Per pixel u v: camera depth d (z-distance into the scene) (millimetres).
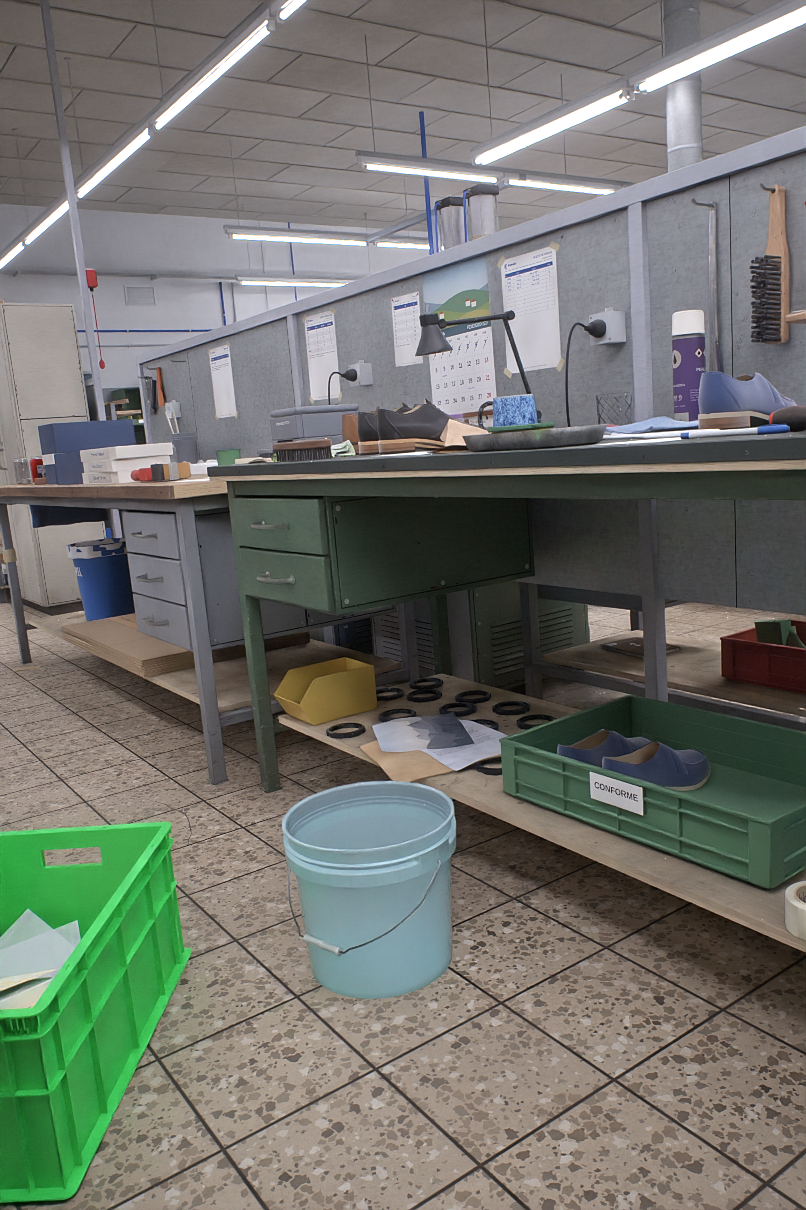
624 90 4911
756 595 2056
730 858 1477
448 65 7082
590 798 1705
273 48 6498
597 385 2327
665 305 2121
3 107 7180
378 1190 1193
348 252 12171
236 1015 1587
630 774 1727
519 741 1892
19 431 5681
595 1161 1211
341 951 1573
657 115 8666
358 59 6826
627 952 1678
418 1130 1290
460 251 2629
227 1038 1527
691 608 4578
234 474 2335
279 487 2236
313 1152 1266
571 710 2417
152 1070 1463
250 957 1764
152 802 2597
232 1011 1599
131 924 1533
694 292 2053
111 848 1742
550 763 1774
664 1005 1519
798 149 1788
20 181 9072
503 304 2551
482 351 2654
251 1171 1242
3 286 9876
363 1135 1289
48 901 1767
